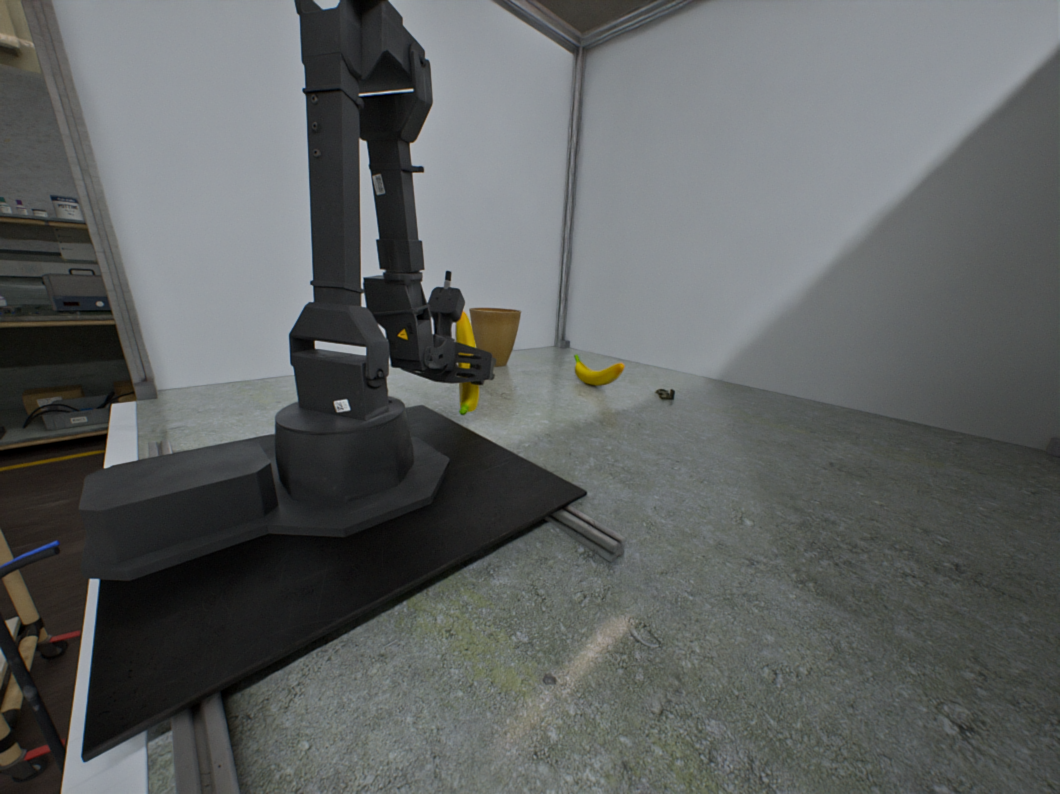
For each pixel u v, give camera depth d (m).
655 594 0.337
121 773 0.205
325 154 0.351
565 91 1.252
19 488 1.938
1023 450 0.720
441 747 0.221
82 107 0.623
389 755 0.216
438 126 1.007
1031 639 0.316
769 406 0.899
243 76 0.738
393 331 0.482
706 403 0.893
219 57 0.710
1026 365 0.723
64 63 0.584
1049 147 0.665
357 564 0.315
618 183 1.238
